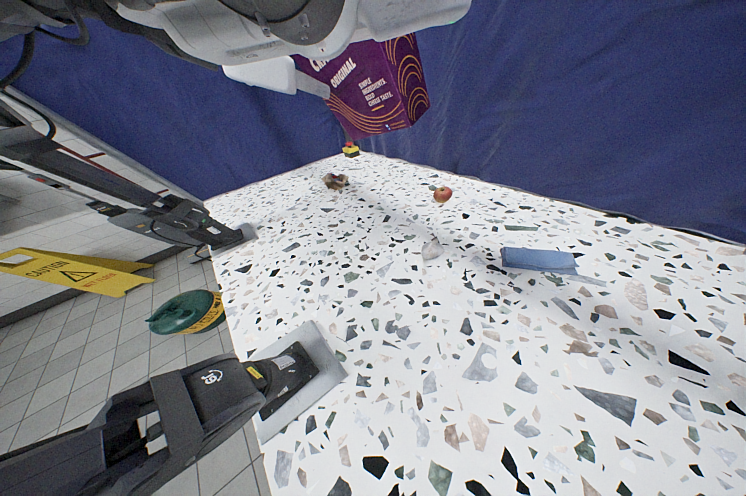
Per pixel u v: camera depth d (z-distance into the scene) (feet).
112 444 0.416
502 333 0.894
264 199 2.308
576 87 1.051
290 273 1.358
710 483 0.542
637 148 1.065
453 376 0.800
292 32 0.222
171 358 3.100
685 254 1.058
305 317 1.091
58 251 3.787
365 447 0.685
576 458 0.605
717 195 0.972
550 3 0.918
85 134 1.552
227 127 2.112
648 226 1.233
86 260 3.902
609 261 1.089
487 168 1.773
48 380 3.110
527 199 1.610
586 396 0.704
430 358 0.859
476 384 0.771
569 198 1.493
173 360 3.071
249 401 0.499
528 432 0.659
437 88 1.582
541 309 0.948
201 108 1.888
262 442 0.707
